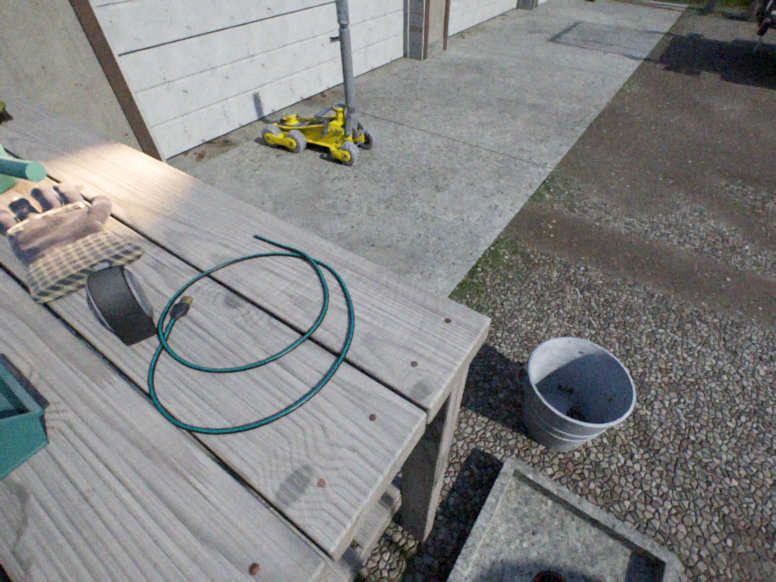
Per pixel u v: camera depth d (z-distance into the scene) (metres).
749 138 2.687
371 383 0.388
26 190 0.630
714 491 1.104
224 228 0.563
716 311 1.579
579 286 1.672
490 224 1.977
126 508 0.309
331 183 2.241
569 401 1.294
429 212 2.047
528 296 1.631
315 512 0.308
